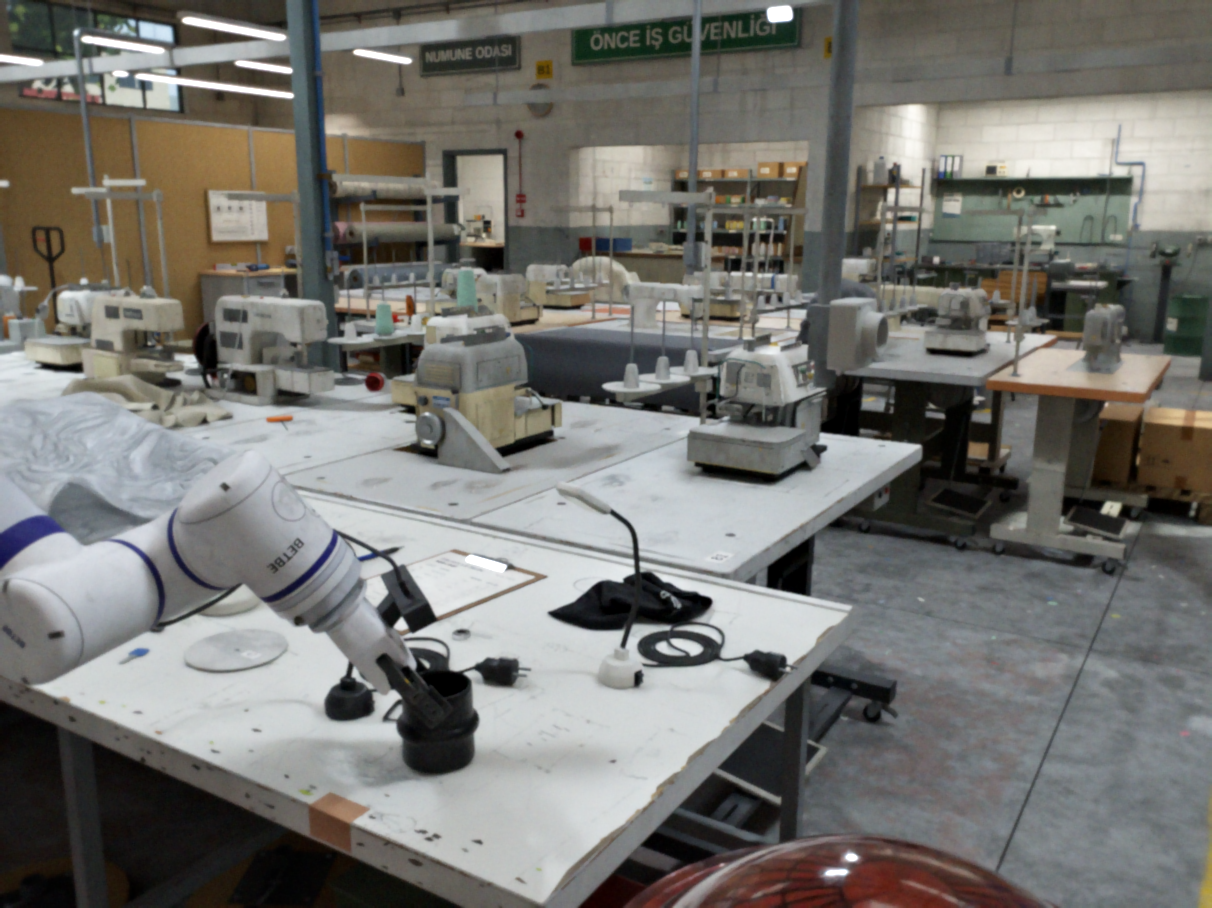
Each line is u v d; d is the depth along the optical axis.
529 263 12.511
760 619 1.595
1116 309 4.376
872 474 2.439
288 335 3.139
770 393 2.408
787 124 10.504
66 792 1.456
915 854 0.719
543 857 1.006
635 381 2.390
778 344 2.588
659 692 1.350
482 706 1.308
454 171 13.038
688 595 1.629
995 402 5.349
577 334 5.292
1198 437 4.762
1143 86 8.824
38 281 7.809
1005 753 2.741
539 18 3.740
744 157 14.179
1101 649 3.402
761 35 10.455
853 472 2.456
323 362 3.988
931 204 12.801
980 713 2.957
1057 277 10.020
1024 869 2.260
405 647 1.112
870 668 3.239
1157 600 3.840
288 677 1.386
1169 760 2.719
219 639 1.498
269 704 1.310
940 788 2.570
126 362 3.419
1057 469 4.122
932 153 12.578
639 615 1.606
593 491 2.270
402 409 3.181
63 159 7.854
